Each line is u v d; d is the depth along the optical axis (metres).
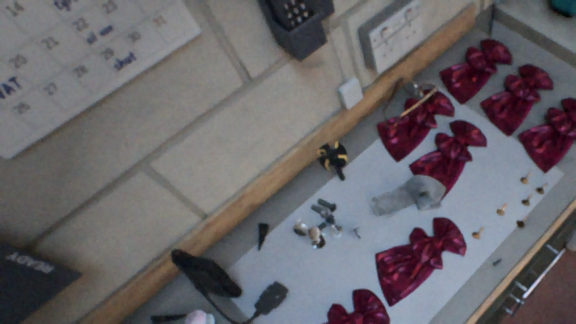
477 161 0.868
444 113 0.909
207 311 0.749
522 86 0.911
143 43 0.497
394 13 0.762
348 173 0.859
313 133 0.826
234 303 0.755
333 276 0.772
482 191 0.840
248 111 0.685
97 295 0.685
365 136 0.896
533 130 0.890
